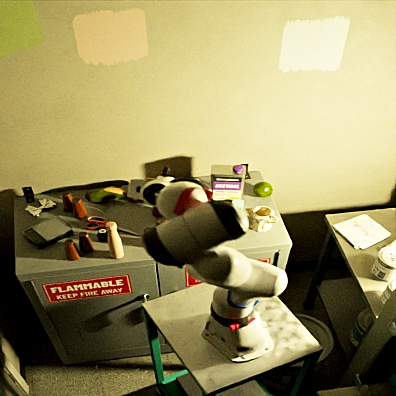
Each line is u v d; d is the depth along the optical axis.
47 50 1.726
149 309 1.903
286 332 1.838
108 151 2.152
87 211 2.235
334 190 2.547
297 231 2.795
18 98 1.874
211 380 1.740
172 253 1.252
